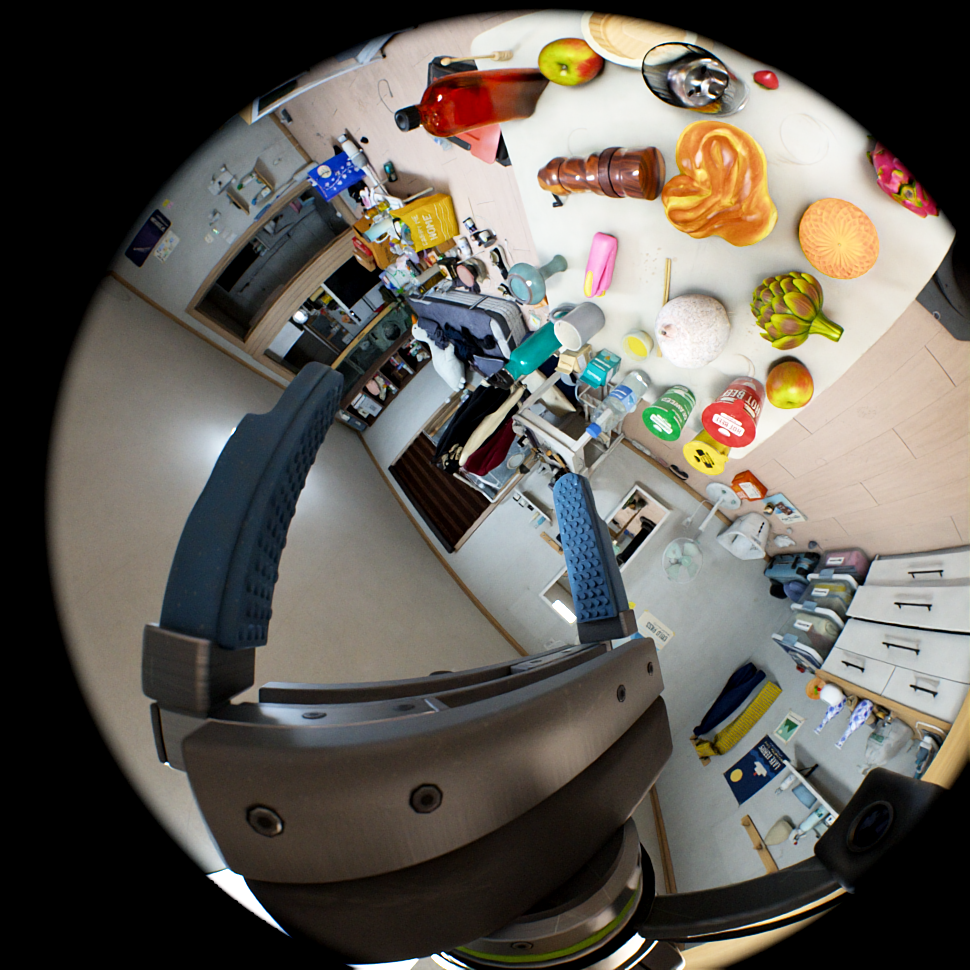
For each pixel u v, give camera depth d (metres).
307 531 1.132
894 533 0.473
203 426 0.674
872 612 0.477
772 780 0.507
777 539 1.361
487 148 0.229
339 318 2.802
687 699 1.532
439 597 1.810
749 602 1.607
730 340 0.270
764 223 0.092
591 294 0.336
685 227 0.155
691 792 0.834
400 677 0.922
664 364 0.422
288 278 1.677
